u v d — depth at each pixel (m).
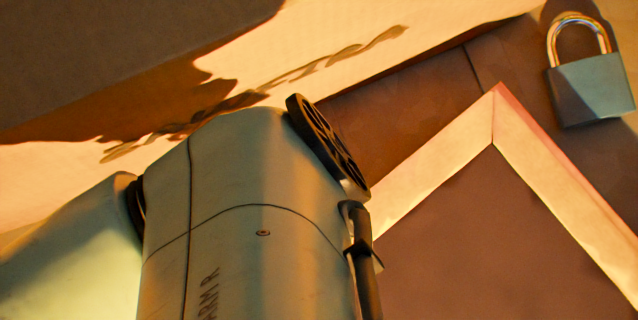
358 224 0.387
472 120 0.711
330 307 0.315
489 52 0.786
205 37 0.524
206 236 0.354
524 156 0.708
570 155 0.780
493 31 0.788
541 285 0.699
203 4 0.526
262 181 0.376
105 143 0.622
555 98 0.770
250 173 0.382
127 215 0.427
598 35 0.778
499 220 0.704
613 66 0.771
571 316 0.697
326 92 0.747
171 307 0.326
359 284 0.352
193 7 0.526
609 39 0.790
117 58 0.523
